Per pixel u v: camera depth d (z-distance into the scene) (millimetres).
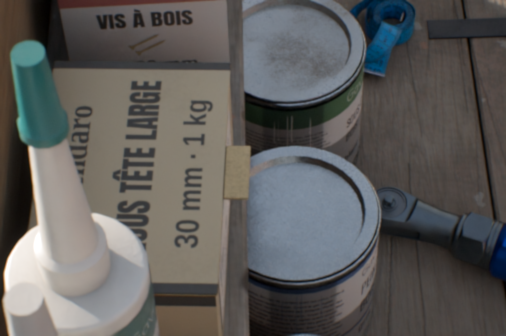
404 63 1147
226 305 722
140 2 769
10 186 703
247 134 1016
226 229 728
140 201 678
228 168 688
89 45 794
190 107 712
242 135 790
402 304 1011
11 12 721
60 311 473
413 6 1184
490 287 1017
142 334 494
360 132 1105
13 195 711
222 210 674
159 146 697
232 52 826
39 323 350
